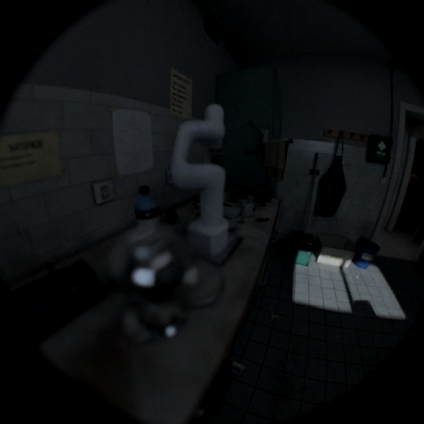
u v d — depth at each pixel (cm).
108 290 29.0
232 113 107.2
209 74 93.9
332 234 168.0
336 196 151.7
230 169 123.2
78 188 39.7
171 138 77.7
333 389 36.7
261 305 109.2
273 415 32.2
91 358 13.3
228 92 102.5
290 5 55.9
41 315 15.8
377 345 50.1
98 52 29.7
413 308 60.0
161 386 12.5
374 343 52.6
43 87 20.2
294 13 63.2
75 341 14.9
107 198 50.2
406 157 157.6
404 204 199.5
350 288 109.6
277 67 137.1
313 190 158.1
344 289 110.5
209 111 48.5
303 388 43.1
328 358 56.4
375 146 106.8
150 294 14.3
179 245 19.4
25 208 23.9
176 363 16.6
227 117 110.1
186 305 26.8
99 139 43.1
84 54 26.0
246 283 35.6
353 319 78.0
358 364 44.6
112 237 52.8
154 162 70.7
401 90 74.1
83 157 39.3
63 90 26.0
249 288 34.0
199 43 73.4
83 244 43.0
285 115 155.5
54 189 31.9
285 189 184.1
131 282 13.9
